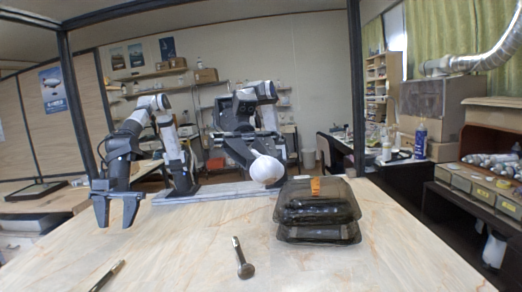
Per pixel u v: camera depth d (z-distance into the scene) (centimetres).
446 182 111.9
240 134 42.0
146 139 326.1
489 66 90.8
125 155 57.1
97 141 135.5
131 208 54.3
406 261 46.6
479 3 106.9
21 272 51.3
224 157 359.6
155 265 54.8
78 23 81.7
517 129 75.2
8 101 129.4
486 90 108.0
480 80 106.8
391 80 180.4
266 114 82.8
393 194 128.0
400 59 176.1
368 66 215.8
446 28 136.4
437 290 37.7
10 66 273.6
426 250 48.7
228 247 60.0
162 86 332.4
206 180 345.6
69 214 129.1
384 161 127.0
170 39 326.6
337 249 54.1
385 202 73.4
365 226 61.9
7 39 206.7
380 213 67.3
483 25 109.3
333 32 321.4
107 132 134.0
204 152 368.3
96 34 281.7
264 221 71.3
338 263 49.4
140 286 47.8
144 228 74.0
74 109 90.3
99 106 130.1
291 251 55.6
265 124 85.1
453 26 133.5
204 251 59.2
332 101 345.7
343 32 321.0
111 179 49.5
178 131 327.2
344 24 318.2
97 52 123.0
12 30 191.9
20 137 135.6
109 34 292.7
